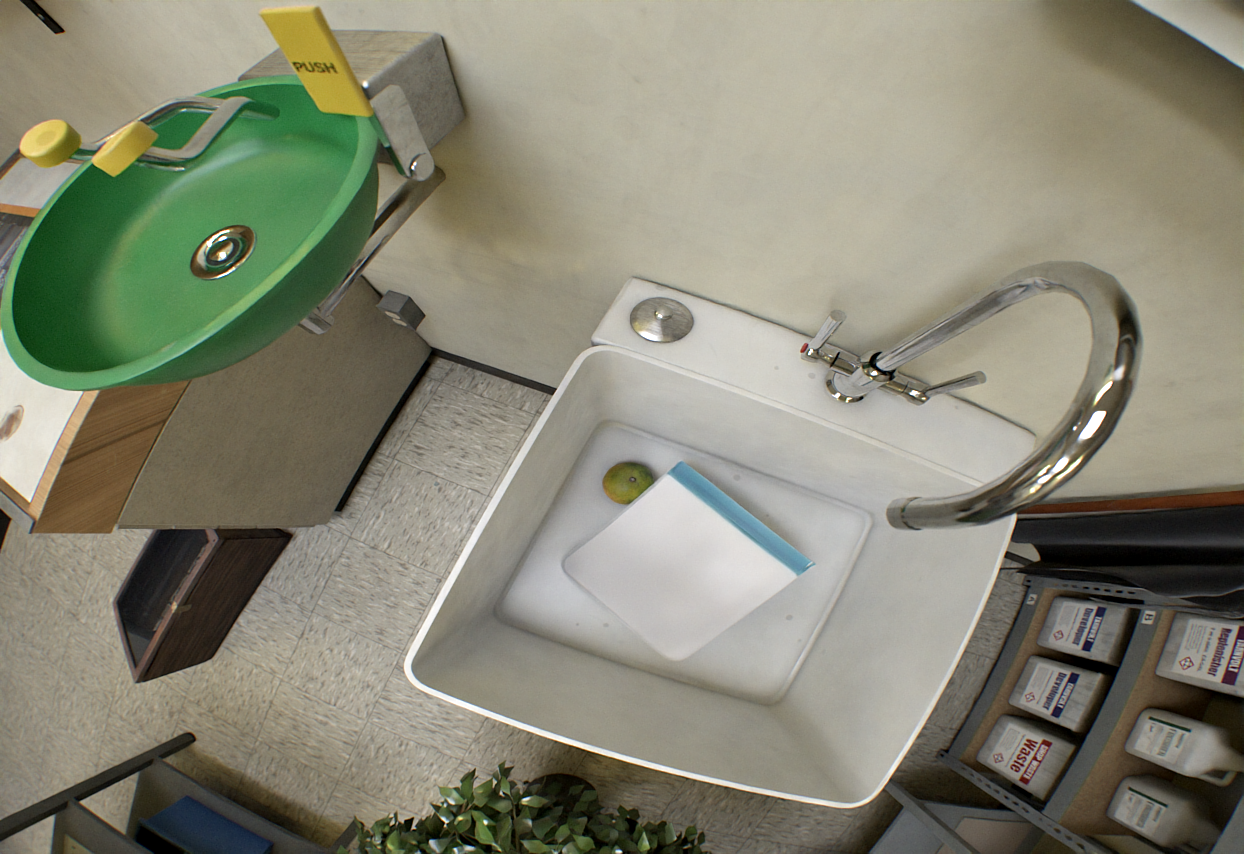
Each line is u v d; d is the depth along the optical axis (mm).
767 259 429
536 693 524
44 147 148
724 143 300
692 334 528
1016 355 399
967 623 470
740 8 183
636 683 664
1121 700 751
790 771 482
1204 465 383
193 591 976
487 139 373
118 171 149
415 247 671
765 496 802
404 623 1260
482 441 1372
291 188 294
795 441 594
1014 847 836
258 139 287
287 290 219
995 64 158
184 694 1179
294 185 294
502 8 220
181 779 941
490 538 526
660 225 436
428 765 1167
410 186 428
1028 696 1061
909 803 891
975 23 141
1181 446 380
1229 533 404
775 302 501
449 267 711
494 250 605
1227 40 61
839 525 792
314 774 1143
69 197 228
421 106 290
